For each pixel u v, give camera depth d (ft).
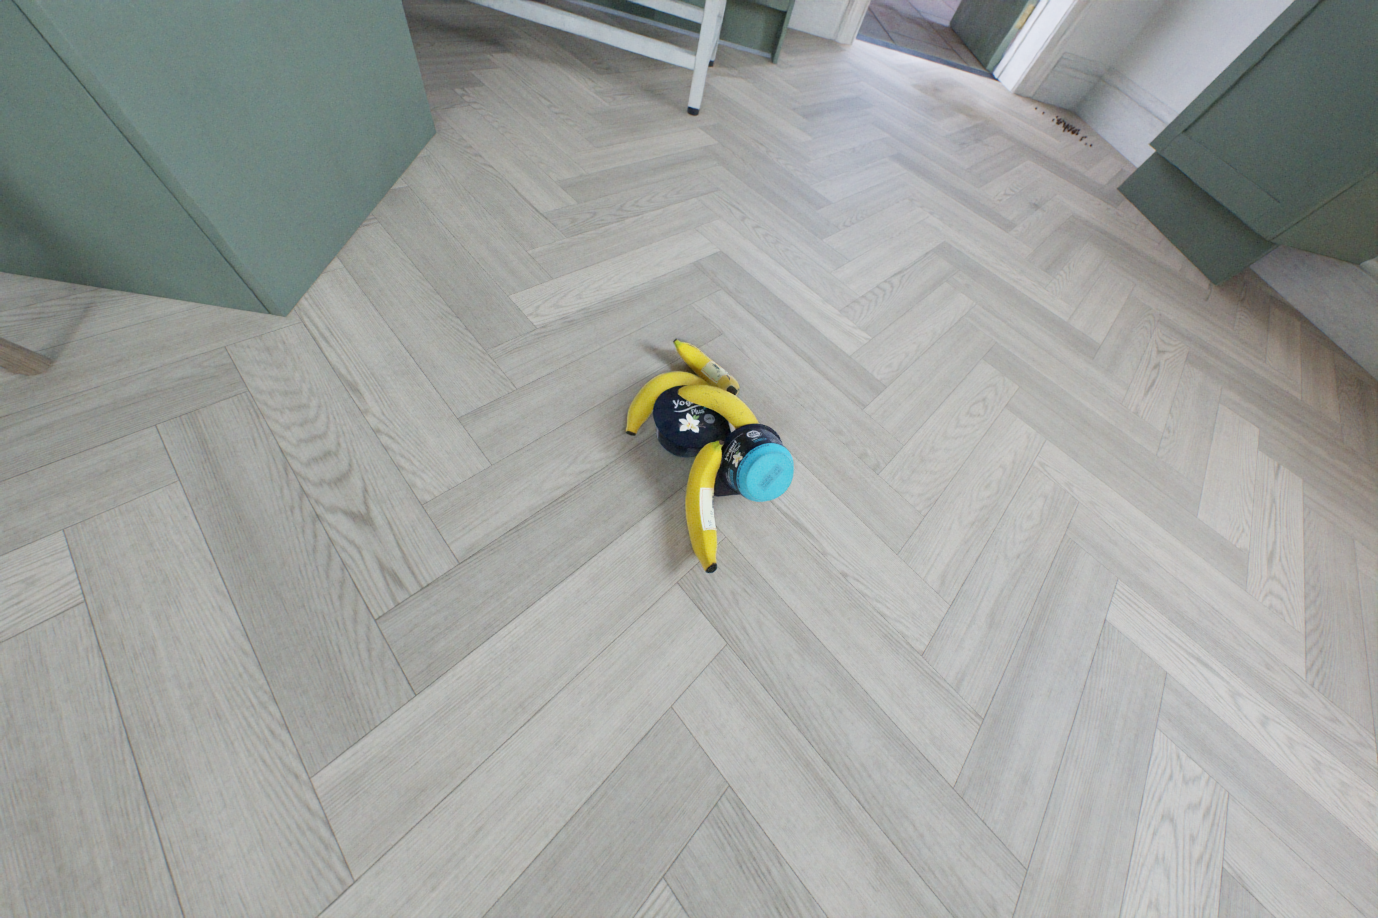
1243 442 2.997
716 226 3.143
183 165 1.475
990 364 2.897
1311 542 2.573
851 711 1.568
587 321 2.364
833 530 1.962
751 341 2.543
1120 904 1.415
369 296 2.156
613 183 3.179
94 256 1.742
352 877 1.117
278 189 1.857
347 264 2.240
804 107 4.835
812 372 2.504
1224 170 4.347
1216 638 2.061
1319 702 1.984
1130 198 5.321
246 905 1.058
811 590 1.786
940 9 10.221
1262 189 4.071
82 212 1.579
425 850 1.168
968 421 2.544
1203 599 2.174
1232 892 1.498
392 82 2.510
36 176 1.471
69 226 1.630
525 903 1.153
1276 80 4.081
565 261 2.598
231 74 1.592
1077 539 2.222
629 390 2.163
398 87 2.572
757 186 3.602
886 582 1.874
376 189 2.501
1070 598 2.019
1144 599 2.101
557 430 1.956
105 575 1.350
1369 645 2.229
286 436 1.697
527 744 1.333
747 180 3.624
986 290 3.426
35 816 1.067
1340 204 3.696
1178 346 3.561
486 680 1.400
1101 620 1.988
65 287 1.852
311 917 1.068
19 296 1.789
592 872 1.210
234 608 1.370
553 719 1.380
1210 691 1.902
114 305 1.852
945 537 2.064
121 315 1.834
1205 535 2.425
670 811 1.315
